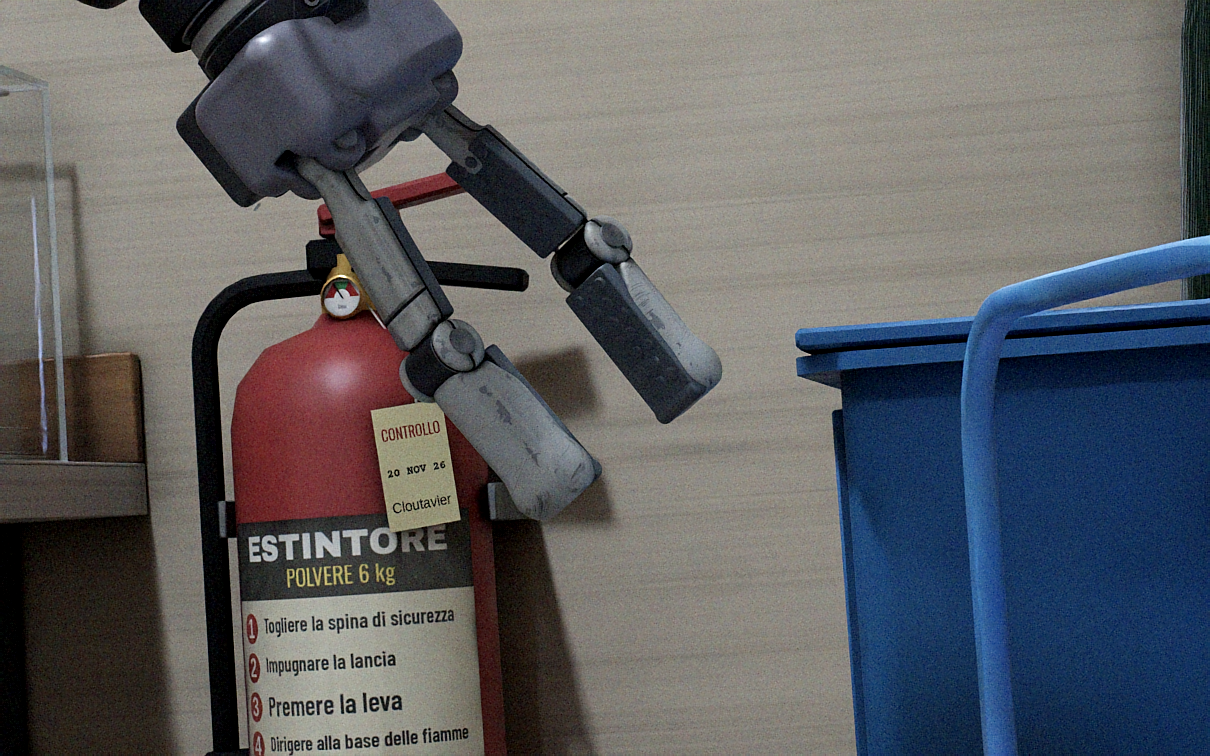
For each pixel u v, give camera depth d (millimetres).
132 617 2180
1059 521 794
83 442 2178
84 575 2188
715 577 2122
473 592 2014
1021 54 2121
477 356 733
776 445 2123
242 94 744
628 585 2130
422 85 760
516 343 2156
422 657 1985
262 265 2187
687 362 766
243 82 743
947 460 800
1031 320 792
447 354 729
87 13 2222
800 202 2135
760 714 2110
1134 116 2106
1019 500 796
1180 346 793
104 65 2217
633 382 775
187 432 2185
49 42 2224
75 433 2180
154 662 2175
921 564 799
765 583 2117
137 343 2196
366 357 2010
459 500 2014
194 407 2083
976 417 637
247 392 2034
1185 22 2041
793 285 2131
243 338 2185
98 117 2214
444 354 729
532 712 2133
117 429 2175
